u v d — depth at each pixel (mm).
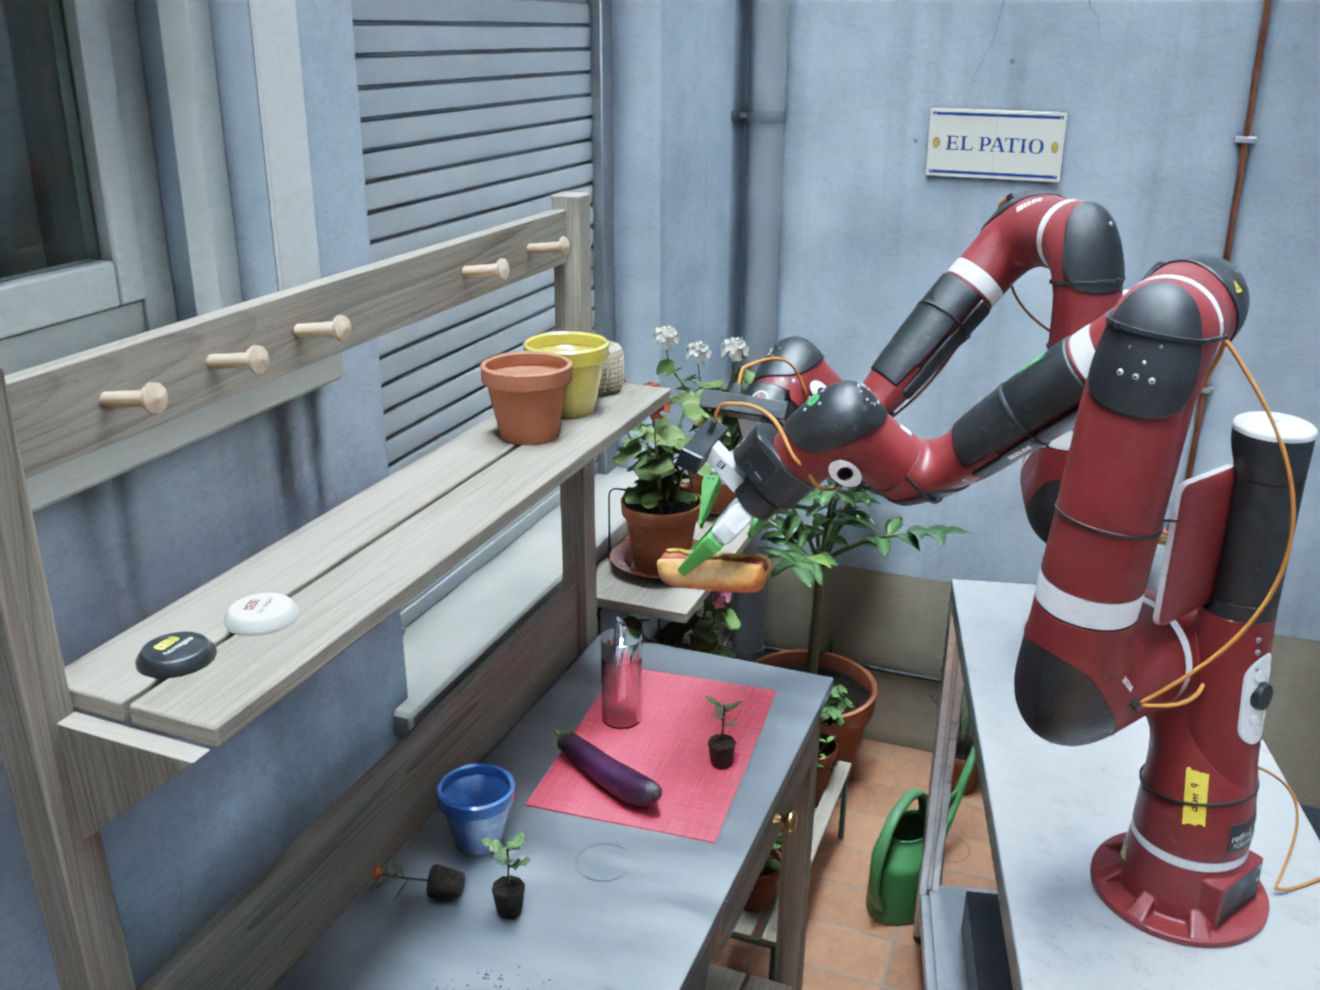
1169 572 1204
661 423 2188
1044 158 2586
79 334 1228
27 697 918
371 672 1578
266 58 1213
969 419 1387
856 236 2809
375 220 1650
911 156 2699
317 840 1352
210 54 1214
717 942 1492
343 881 1415
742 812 1584
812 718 1803
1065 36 2496
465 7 1788
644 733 1759
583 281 1795
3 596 884
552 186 2147
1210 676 1285
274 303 1163
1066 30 2491
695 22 2376
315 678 1459
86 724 947
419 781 1559
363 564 1192
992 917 2250
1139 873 1386
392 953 1334
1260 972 1294
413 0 1659
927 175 2701
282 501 1352
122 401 960
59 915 1002
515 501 1353
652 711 1816
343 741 1536
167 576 1193
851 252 2827
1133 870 1395
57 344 1203
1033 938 1349
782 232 2872
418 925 1377
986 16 2540
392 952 1335
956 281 1732
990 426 1356
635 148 2309
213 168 1242
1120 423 1097
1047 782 1634
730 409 1576
